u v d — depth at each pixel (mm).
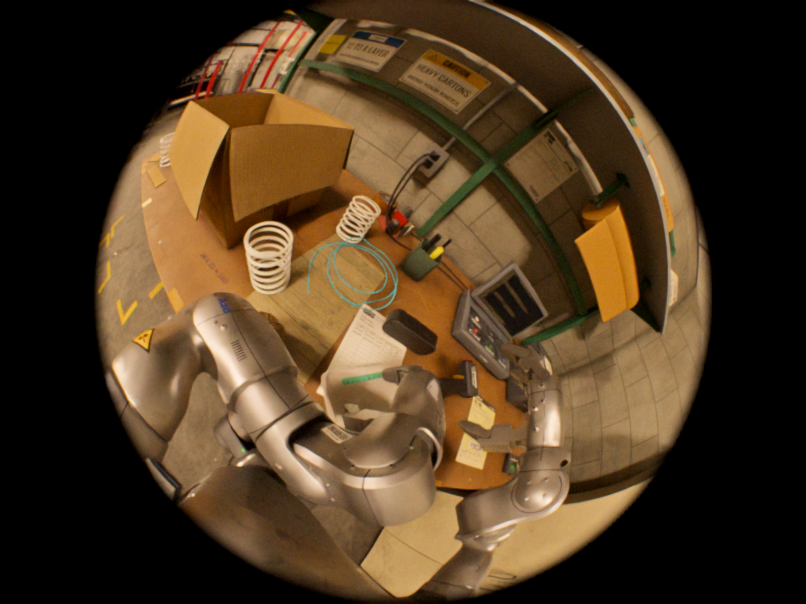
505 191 536
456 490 737
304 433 86
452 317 586
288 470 57
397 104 440
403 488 51
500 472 368
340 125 295
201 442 323
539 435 102
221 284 224
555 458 73
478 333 544
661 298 167
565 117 207
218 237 243
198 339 74
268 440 64
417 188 653
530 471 77
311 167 280
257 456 183
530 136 331
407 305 487
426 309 526
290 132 178
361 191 638
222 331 87
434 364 443
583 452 431
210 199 178
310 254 374
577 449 482
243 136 114
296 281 326
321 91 424
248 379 78
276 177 221
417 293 536
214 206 184
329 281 374
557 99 164
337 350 319
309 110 271
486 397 501
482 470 343
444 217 693
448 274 709
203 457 274
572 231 496
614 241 251
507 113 343
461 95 353
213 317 87
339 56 274
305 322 303
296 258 351
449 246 765
